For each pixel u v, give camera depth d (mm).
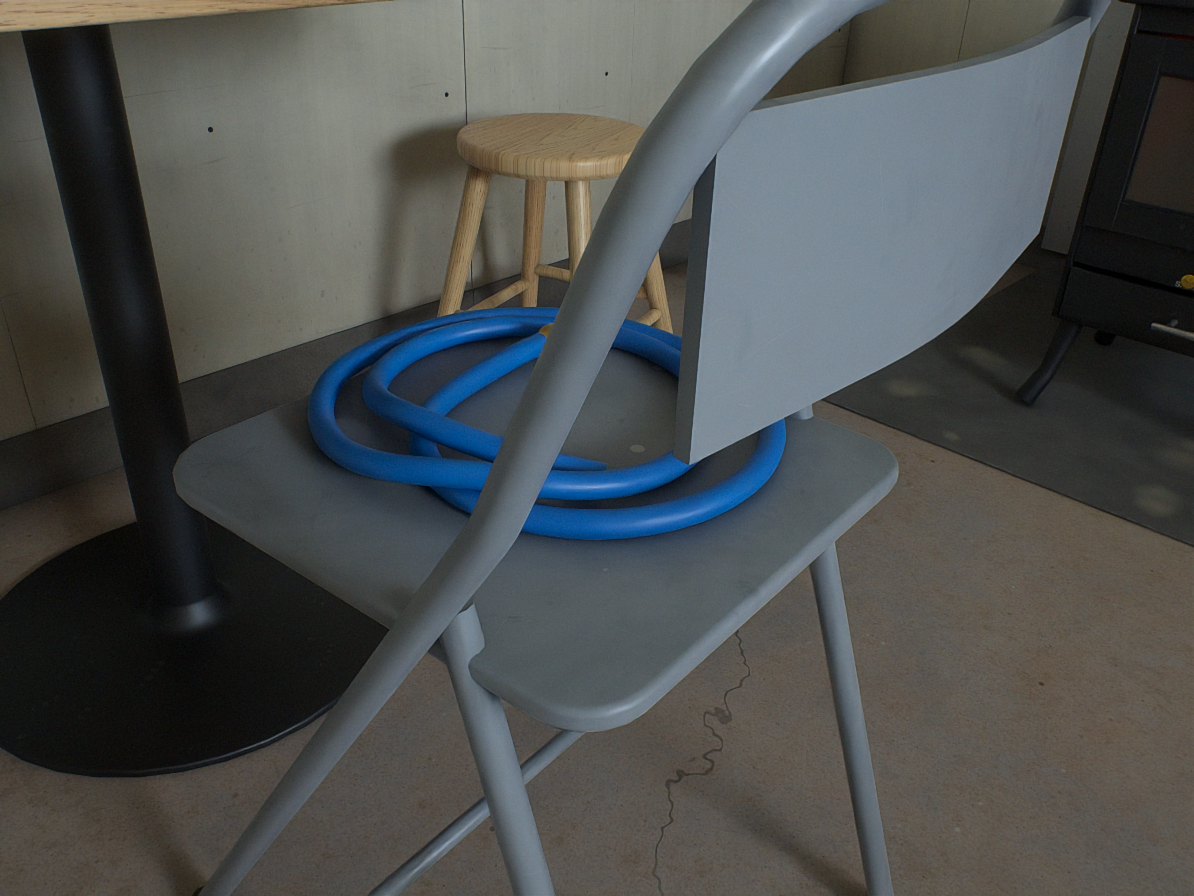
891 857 963
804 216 353
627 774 1039
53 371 1392
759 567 588
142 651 1145
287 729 1068
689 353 344
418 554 589
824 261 373
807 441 718
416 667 1165
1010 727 1113
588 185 1420
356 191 1640
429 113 1687
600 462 649
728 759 1061
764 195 332
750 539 612
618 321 345
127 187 946
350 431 710
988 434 1675
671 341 831
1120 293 1599
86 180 922
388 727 1085
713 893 923
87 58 879
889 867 953
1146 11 1453
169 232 1439
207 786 1010
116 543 1333
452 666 519
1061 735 1105
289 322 1638
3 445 1377
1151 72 1459
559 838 969
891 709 1131
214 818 977
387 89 1612
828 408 1749
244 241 1529
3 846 943
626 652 522
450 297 1563
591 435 715
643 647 526
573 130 1533
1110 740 1101
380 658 518
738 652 1204
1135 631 1261
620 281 329
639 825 985
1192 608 1304
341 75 1545
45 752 1029
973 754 1078
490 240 1891
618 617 546
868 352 424
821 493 659
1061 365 1917
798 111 328
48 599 1229
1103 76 2125
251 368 1615
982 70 403
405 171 1695
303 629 1193
